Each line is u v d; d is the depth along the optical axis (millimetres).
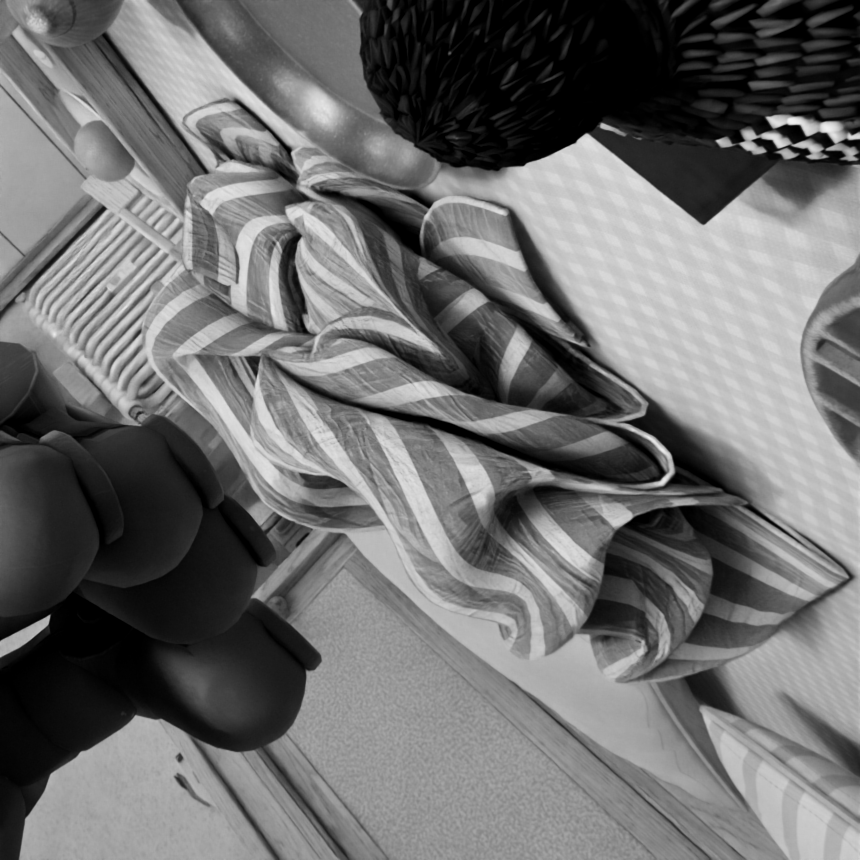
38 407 117
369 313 586
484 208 518
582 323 551
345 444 544
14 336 3044
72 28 618
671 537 571
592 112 78
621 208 428
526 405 572
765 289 388
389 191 585
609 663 616
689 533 580
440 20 76
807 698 823
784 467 507
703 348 473
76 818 1954
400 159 507
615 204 429
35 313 2841
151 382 2476
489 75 75
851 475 459
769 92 80
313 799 1517
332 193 611
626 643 601
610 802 1299
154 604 119
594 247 474
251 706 127
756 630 621
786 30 74
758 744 800
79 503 90
